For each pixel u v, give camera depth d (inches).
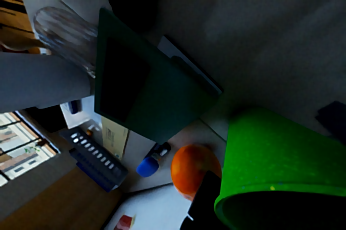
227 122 5.12
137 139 9.91
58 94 7.07
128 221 15.31
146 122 4.31
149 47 2.34
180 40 4.22
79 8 5.49
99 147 16.33
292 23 2.78
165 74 2.73
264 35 3.13
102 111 4.15
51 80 6.40
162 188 14.20
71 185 26.23
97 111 4.32
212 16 3.43
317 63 2.93
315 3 2.47
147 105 3.62
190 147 5.54
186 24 3.85
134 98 3.40
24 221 19.51
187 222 2.46
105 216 26.05
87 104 10.95
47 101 6.88
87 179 28.72
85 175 29.03
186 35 4.04
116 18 2.09
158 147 8.37
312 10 2.54
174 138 7.48
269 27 3.00
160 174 11.73
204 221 2.37
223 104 4.77
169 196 11.23
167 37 4.06
